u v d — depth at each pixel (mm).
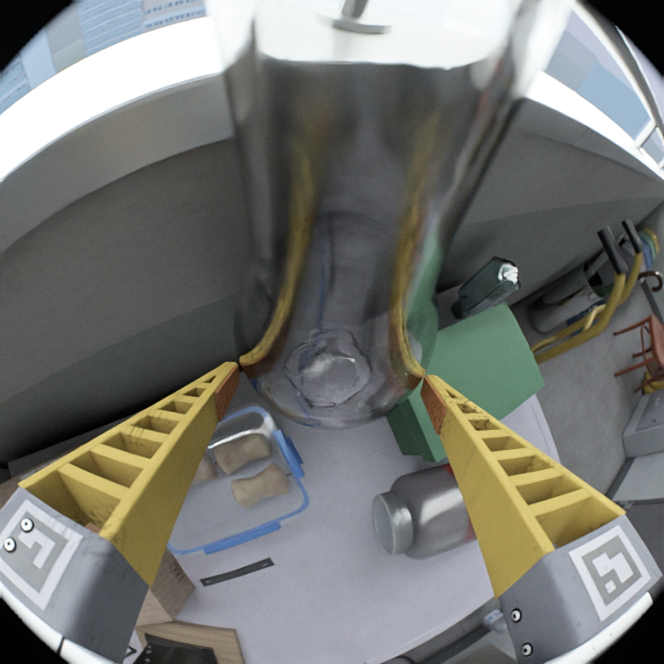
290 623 230
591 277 1137
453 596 260
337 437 324
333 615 241
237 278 189
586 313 1420
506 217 284
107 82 58
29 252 77
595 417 1332
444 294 410
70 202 69
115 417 313
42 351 133
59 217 77
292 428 321
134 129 62
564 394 1350
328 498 298
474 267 415
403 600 256
